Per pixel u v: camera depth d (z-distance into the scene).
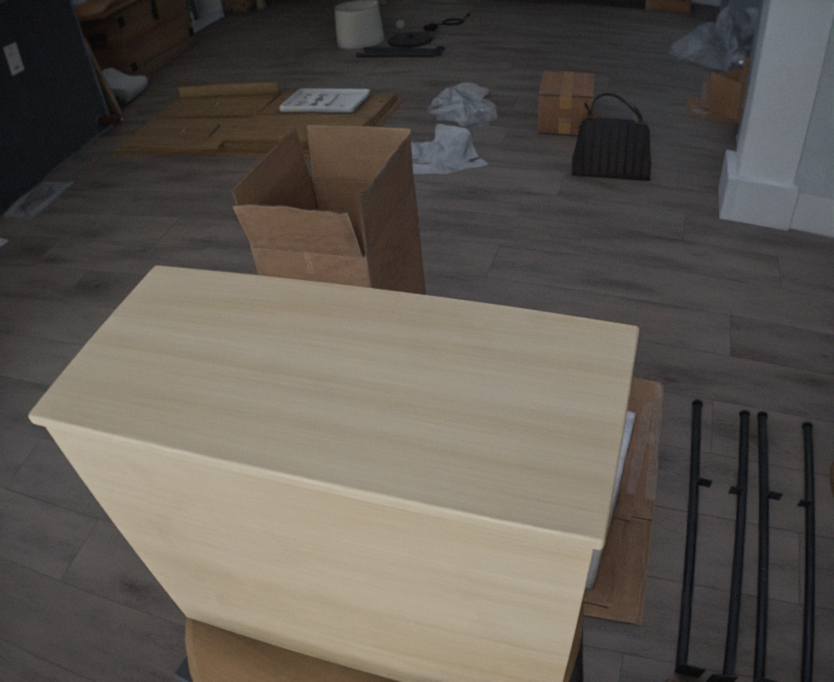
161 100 3.331
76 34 2.715
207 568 0.447
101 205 2.571
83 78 2.849
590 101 2.523
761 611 1.268
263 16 4.317
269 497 0.343
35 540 1.501
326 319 0.386
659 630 1.285
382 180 1.286
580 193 2.348
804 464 1.520
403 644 0.444
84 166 2.864
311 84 3.242
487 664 0.430
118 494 0.401
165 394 0.355
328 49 3.624
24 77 2.512
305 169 1.505
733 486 1.439
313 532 0.358
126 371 0.370
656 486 1.509
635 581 1.348
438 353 0.362
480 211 2.295
